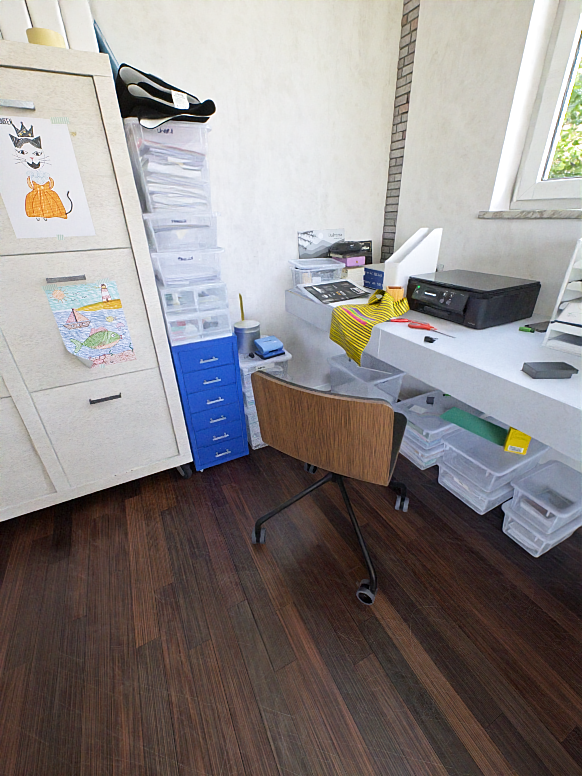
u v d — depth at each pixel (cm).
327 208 189.1
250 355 167.5
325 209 188.8
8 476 125.2
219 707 89.2
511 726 84.4
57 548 133.5
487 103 139.7
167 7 128.1
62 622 109.0
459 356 103.0
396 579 118.6
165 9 128.1
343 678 94.0
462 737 82.9
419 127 170.2
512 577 118.1
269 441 114.0
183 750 82.2
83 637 104.9
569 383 85.6
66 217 102.5
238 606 111.9
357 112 175.4
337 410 87.4
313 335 219.7
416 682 92.7
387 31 166.2
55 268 106.5
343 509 146.9
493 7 130.0
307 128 167.6
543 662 96.0
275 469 171.2
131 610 111.8
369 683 92.8
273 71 151.6
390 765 79.0
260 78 150.5
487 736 82.9
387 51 170.0
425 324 128.5
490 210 149.2
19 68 87.0
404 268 150.7
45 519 146.6
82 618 109.9
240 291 185.8
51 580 121.8
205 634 104.8
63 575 123.4
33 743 84.0
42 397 119.6
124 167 103.5
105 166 102.0
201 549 131.4
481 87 140.3
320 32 153.7
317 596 114.1
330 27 154.7
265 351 164.1
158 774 78.8
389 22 165.0
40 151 94.3
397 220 196.8
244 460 177.9
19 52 84.9
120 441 139.3
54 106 92.1
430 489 156.0
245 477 166.4
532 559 123.8
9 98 87.8
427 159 170.3
